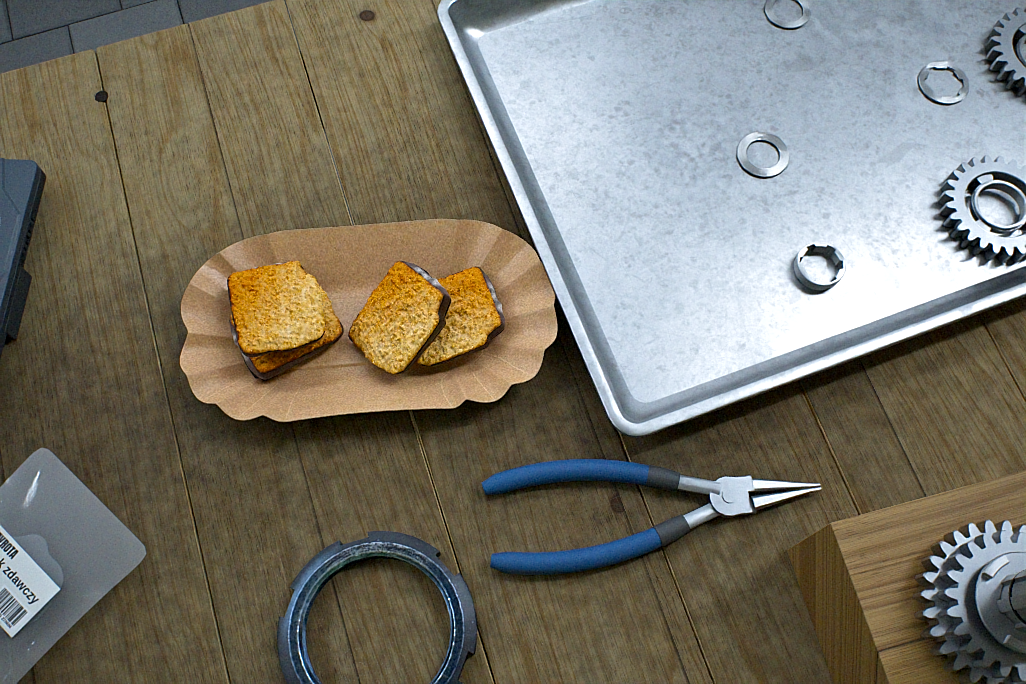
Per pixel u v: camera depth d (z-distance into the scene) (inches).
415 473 20.74
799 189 23.11
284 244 21.96
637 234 22.68
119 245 22.72
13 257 21.51
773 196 23.04
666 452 20.91
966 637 16.00
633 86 24.17
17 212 21.86
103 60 24.63
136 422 21.15
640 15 24.97
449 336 21.07
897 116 23.86
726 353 21.60
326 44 24.79
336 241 21.96
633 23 24.88
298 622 19.17
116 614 19.68
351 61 24.60
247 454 20.90
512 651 19.43
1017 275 22.21
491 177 23.37
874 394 21.38
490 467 20.79
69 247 22.70
